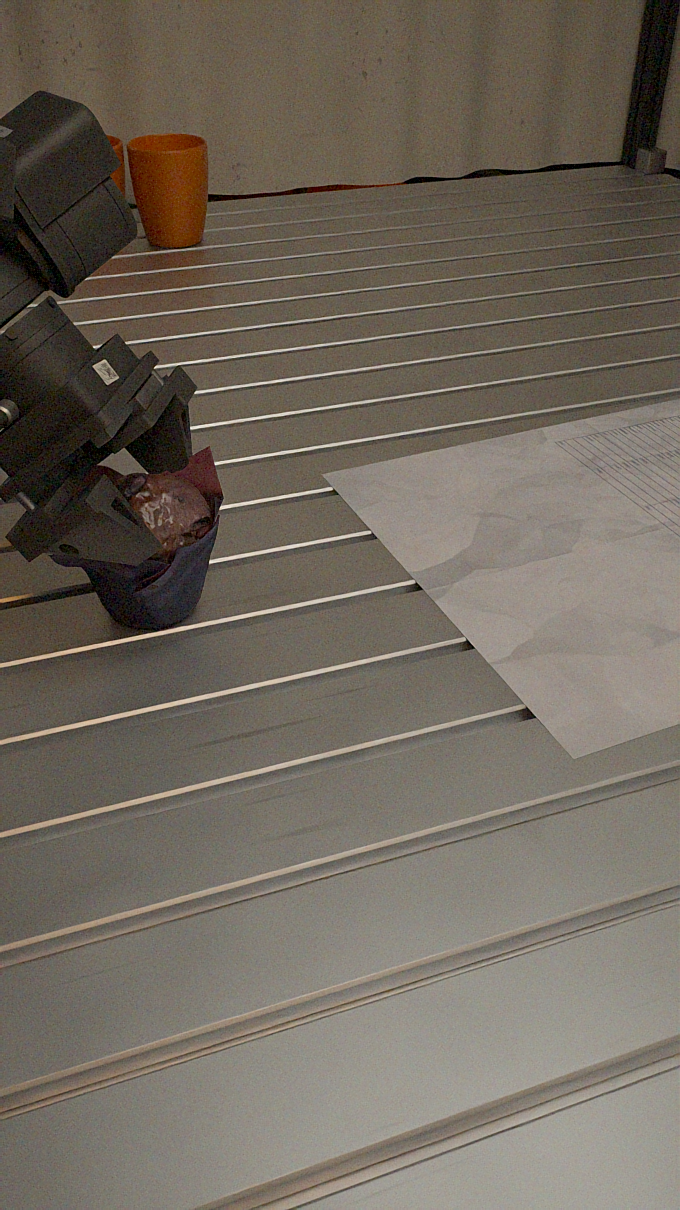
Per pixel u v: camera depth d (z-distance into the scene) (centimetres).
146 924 42.0
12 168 45.5
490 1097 35.3
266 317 94.1
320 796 46.5
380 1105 35.1
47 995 38.4
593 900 42.0
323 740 49.5
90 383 48.6
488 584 60.0
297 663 54.1
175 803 47.1
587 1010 38.0
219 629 57.4
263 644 55.4
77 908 41.6
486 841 44.5
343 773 47.7
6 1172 33.3
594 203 124.9
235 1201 32.8
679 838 44.6
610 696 52.1
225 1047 38.1
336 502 67.5
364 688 52.5
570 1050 36.7
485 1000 38.3
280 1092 35.5
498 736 49.7
